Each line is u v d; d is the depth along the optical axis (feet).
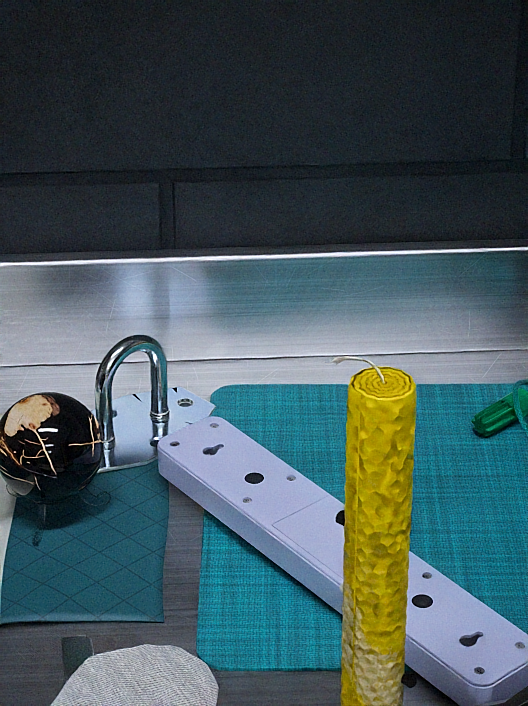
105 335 3.451
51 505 3.066
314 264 3.398
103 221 3.387
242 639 2.743
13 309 3.412
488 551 2.935
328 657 2.704
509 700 2.234
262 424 3.277
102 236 3.402
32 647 2.742
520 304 3.466
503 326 3.489
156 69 3.239
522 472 3.135
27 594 2.839
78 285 3.394
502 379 3.427
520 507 3.043
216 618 2.787
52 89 3.248
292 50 3.235
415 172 3.370
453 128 3.329
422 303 3.453
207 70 3.245
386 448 2.149
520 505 3.048
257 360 3.495
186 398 3.349
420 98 3.295
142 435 3.235
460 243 3.422
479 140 3.344
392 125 3.319
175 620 2.797
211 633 2.756
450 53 3.254
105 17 3.185
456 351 3.515
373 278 3.420
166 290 3.409
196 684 2.621
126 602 2.827
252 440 3.061
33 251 3.411
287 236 3.423
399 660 2.332
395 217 3.415
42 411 2.901
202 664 2.664
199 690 2.610
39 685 2.666
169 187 3.358
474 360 3.490
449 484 3.104
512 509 3.038
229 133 3.310
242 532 2.920
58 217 3.377
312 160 3.346
